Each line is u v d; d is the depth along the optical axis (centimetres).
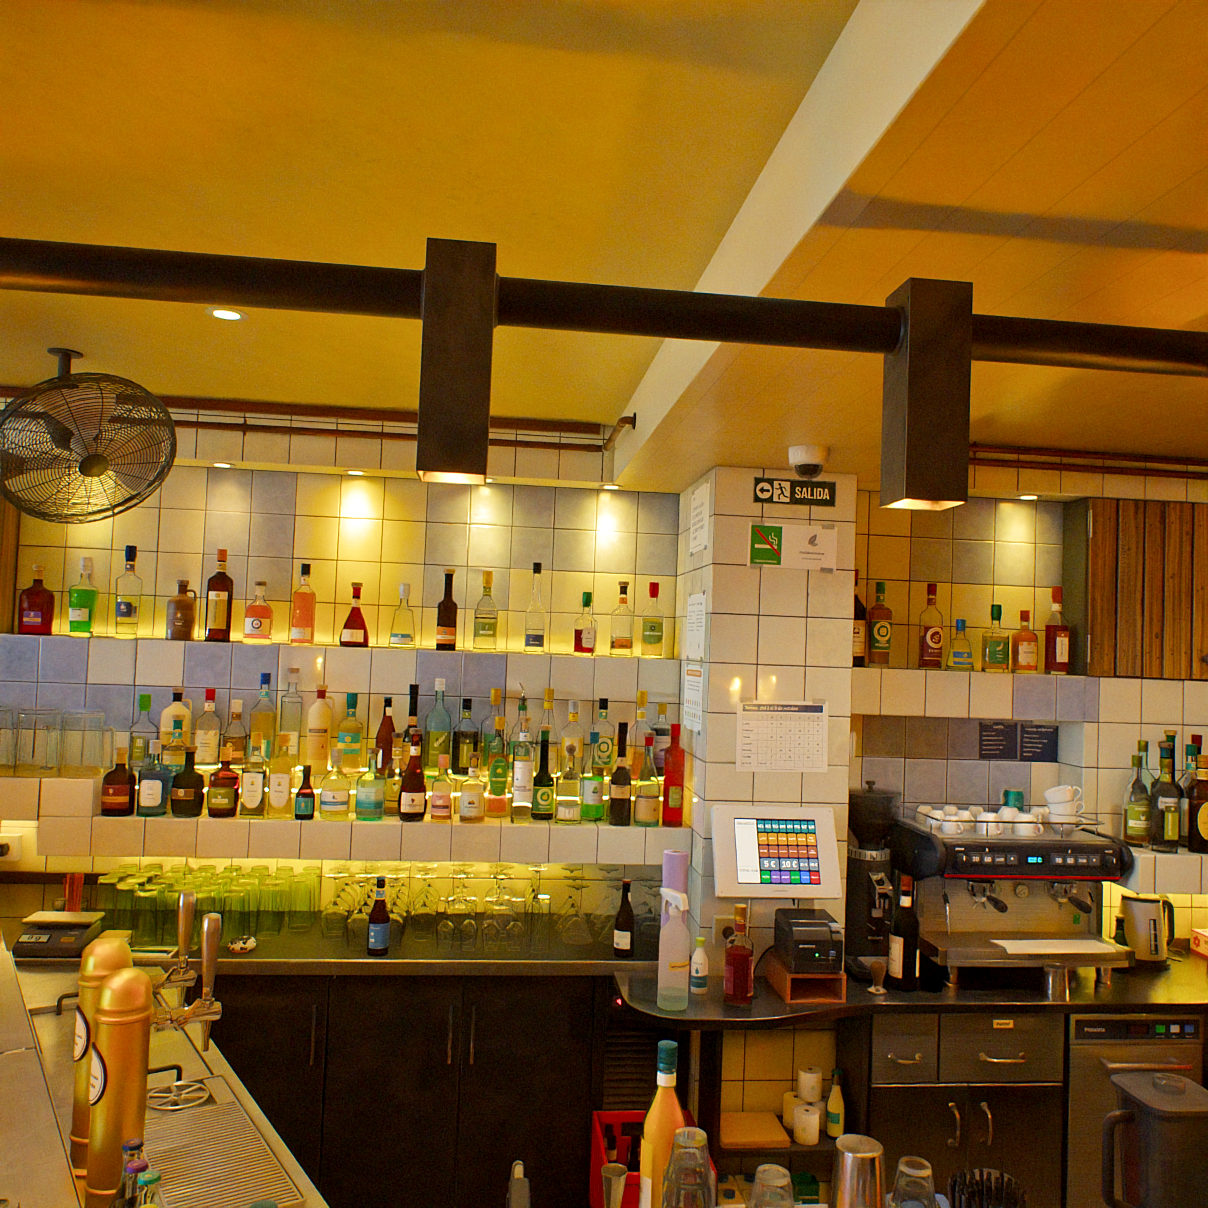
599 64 134.7
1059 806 318.9
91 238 201.9
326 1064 298.0
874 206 128.4
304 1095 296.7
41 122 156.0
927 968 320.0
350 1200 297.0
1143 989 307.5
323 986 298.4
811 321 126.0
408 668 342.9
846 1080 298.4
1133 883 308.5
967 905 319.8
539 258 203.2
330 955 301.6
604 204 177.2
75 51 136.4
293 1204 166.8
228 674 336.2
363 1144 298.0
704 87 139.2
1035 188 121.8
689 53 131.4
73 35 132.7
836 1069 293.9
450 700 344.0
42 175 174.4
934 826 323.5
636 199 174.7
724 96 141.2
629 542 368.1
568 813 318.3
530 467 350.0
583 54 132.5
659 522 369.6
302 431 337.4
